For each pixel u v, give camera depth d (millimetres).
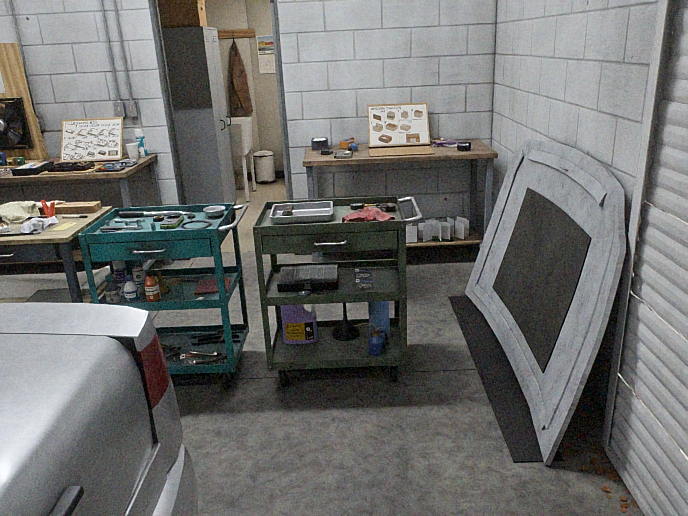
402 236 2589
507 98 3927
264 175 7210
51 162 4031
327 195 4562
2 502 838
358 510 2124
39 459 934
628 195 2251
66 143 4203
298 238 2590
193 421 2677
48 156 4402
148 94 4289
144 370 1358
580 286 2392
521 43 3555
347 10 4095
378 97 4304
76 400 1085
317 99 4307
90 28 4129
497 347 3179
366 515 2100
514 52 3712
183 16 5179
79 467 1015
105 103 4310
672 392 1871
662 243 1908
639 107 2136
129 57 4199
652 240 1971
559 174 2824
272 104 7180
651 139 1960
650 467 2016
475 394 2780
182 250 2607
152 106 4319
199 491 2251
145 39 4157
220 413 2727
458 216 4628
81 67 4221
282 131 4538
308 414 2689
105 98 4298
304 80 4259
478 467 2308
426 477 2268
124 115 4294
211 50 5448
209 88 5343
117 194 4553
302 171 4495
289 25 4128
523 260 3077
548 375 2497
